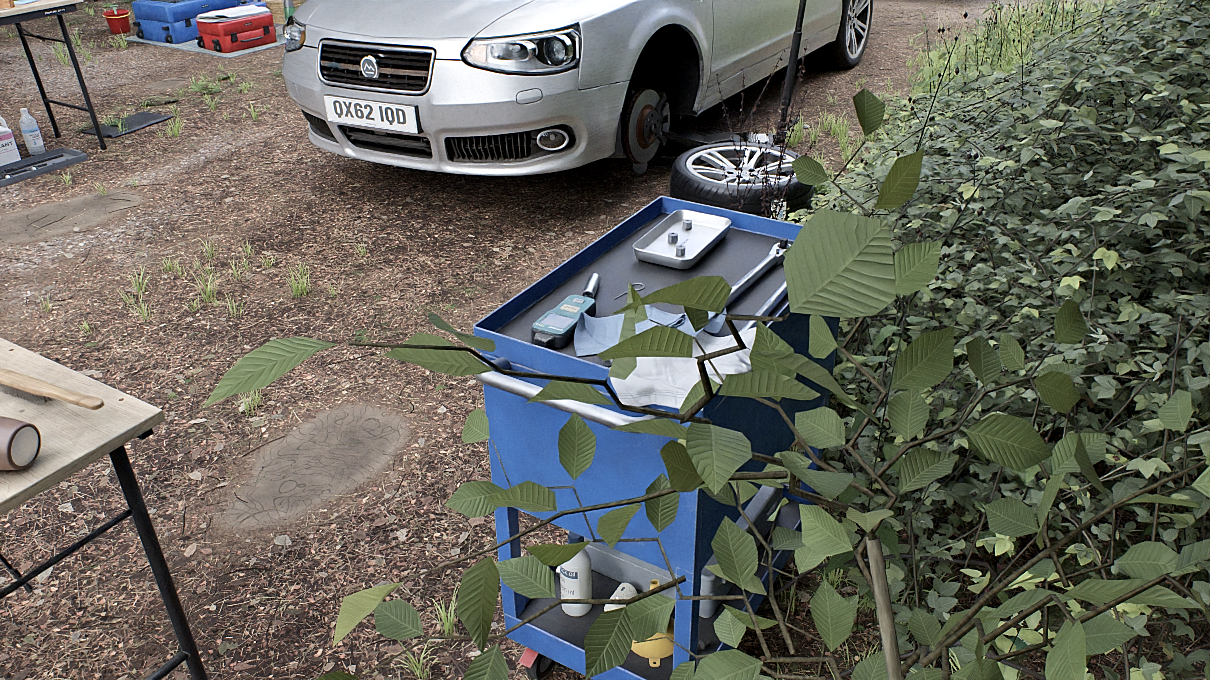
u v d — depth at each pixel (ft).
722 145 14.907
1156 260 7.439
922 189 10.385
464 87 12.542
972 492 6.692
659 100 14.928
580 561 6.620
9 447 4.784
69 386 5.638
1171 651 6.301
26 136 17.139
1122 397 7.818
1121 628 1.818
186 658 6.352
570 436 2.124
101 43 24.542
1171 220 7.343
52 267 13.219
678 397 4.914
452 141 13.170
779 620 1.967
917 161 2.072
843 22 20.769
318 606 7.697
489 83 12.465
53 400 5.510
